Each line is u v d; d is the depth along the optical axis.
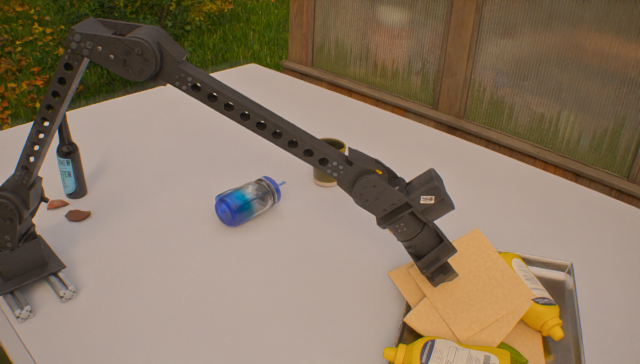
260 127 0.797
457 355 0.768
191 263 1.035
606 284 1.023
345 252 1.095
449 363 0.757
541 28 1.556
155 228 1.133
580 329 0.874
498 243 1.144
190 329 0.877
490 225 1.207
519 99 1.694
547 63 1.583
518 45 1.630
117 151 1.445
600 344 0.873
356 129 1.649
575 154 1.618
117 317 0.887
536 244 1.145
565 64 1.543
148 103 1.767
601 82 1.483
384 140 1.588
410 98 2.004
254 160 1.436
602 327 0.911
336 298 0.969
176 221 1.161
